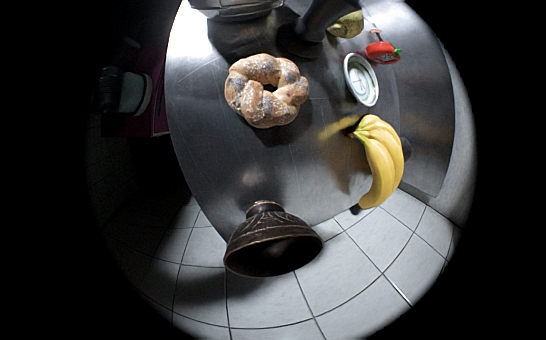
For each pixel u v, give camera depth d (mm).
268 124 117
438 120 78
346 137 168
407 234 117
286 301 93
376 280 74
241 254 118
